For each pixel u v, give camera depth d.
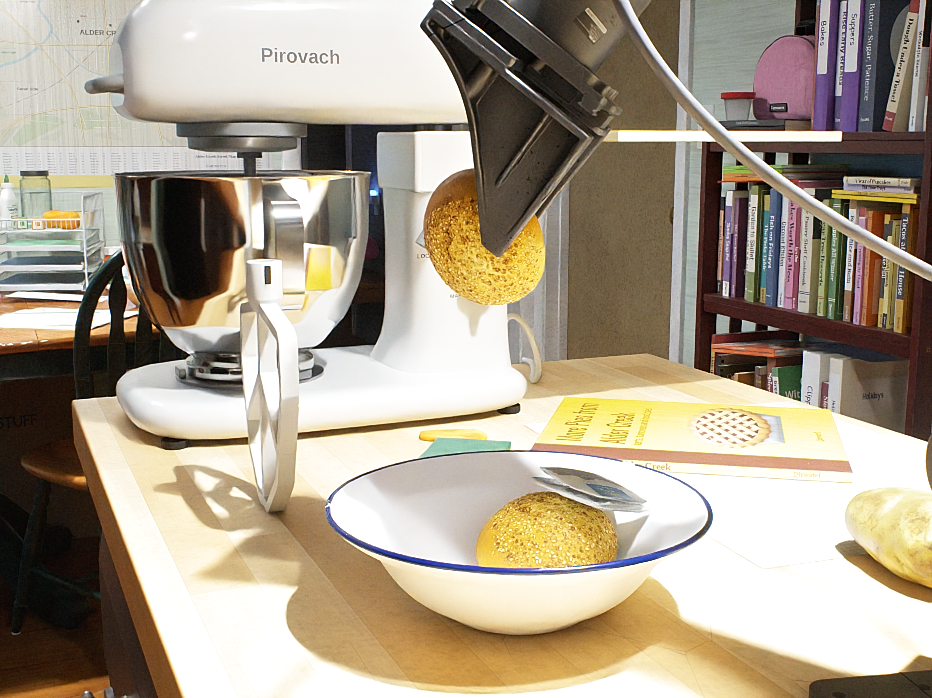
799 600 0.624
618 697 0.515
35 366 2.483
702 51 3.083
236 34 0.927
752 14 2.877
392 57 0.984
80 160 3.447
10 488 3.342
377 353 1.115
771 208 2.412
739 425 0.970
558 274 4.055
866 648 0.565
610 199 3.755
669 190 3.431
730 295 2.596
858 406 2.275
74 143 3.432
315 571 0.666
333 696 0.516
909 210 2.063
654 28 3.446
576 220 3.979
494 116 0.579
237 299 0.933
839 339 2.233
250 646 0.567
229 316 0.941
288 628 0.588
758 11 2.854
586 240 3.923
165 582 0.649
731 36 2.962
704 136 0.983
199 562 0.680
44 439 3.354
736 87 2.957
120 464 0.885
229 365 0.989
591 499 0.605
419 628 0.588
